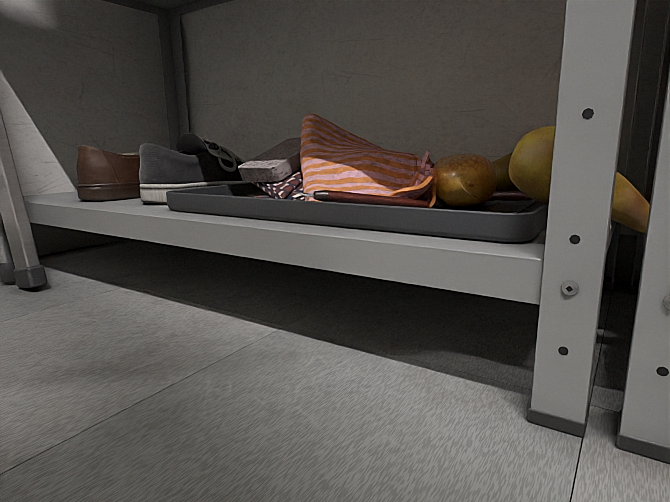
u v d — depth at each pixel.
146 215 0.536
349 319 0.523
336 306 0.566
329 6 0.806
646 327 0.272
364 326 0.502
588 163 0.272
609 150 0.265
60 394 0.373
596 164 0.270
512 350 0.437
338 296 0.604
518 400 0.352
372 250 0.372
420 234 0.388
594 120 0.266
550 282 0.297
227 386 0.381
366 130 0.814
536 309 0.543
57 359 0.436
